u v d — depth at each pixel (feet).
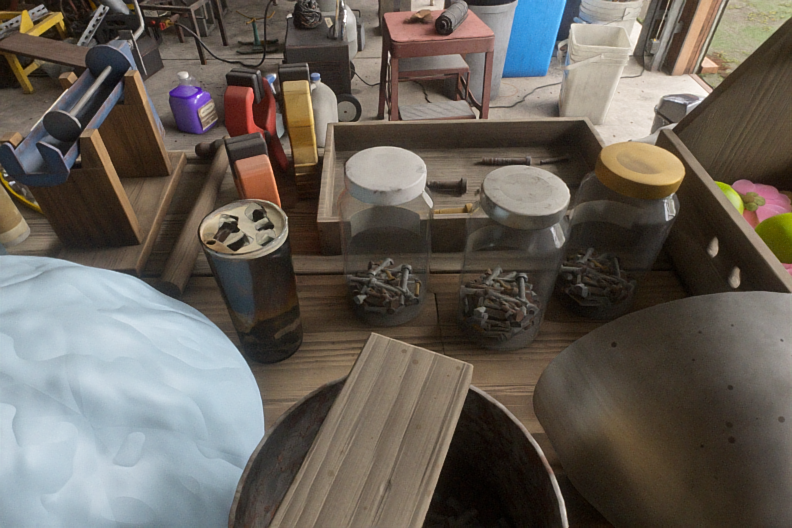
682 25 8.623
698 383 0.877
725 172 2.118
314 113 6.814
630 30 8.631
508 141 2.566
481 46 6.055
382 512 0.701
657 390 0.907
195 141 7.313
